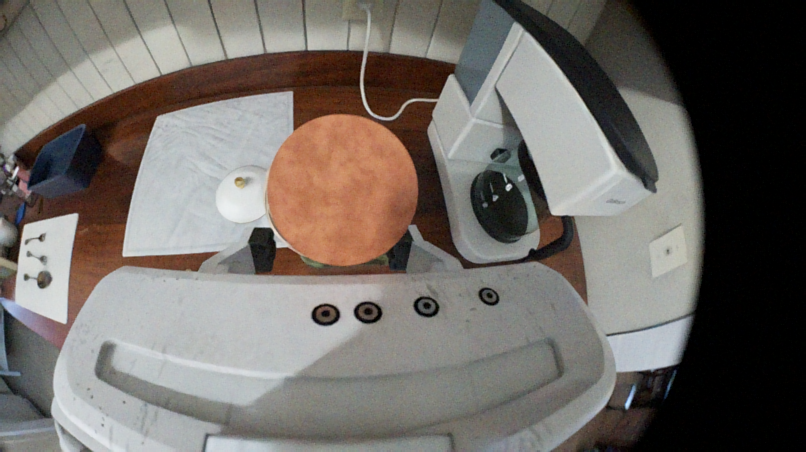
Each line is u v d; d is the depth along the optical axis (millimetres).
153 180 430
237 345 61
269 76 462
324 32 374
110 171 448
